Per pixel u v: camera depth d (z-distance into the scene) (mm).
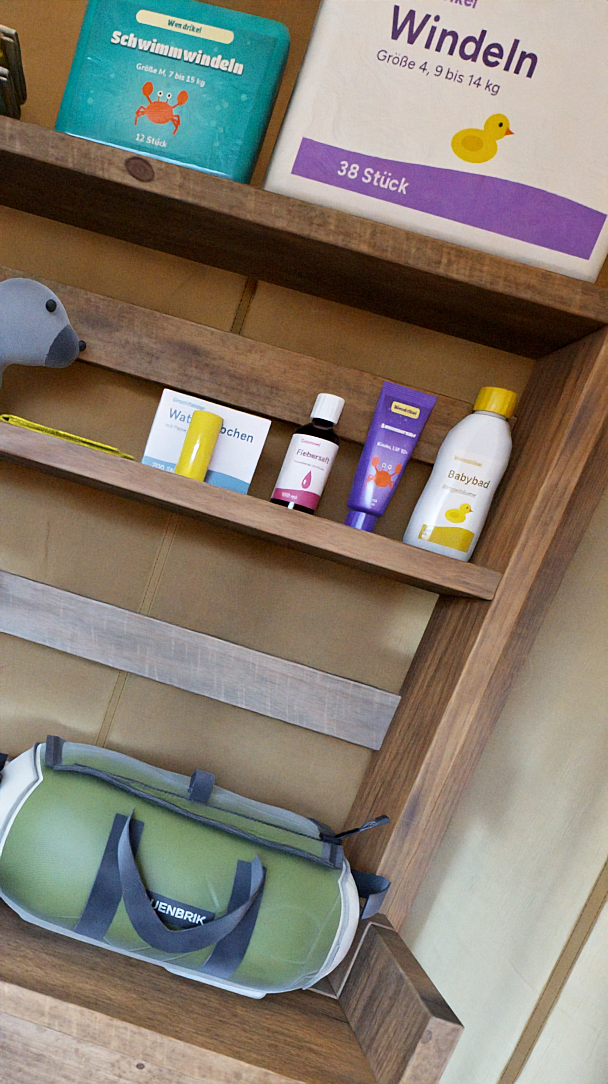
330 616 1170
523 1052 858
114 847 848
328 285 988
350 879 892
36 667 1234
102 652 1140
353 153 875
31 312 957
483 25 839
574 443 887
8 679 1238
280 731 1215
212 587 1182
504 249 879
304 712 1124
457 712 959
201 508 946
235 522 947
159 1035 807
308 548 997
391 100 860
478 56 845
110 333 1054
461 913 1067
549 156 857
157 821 862
